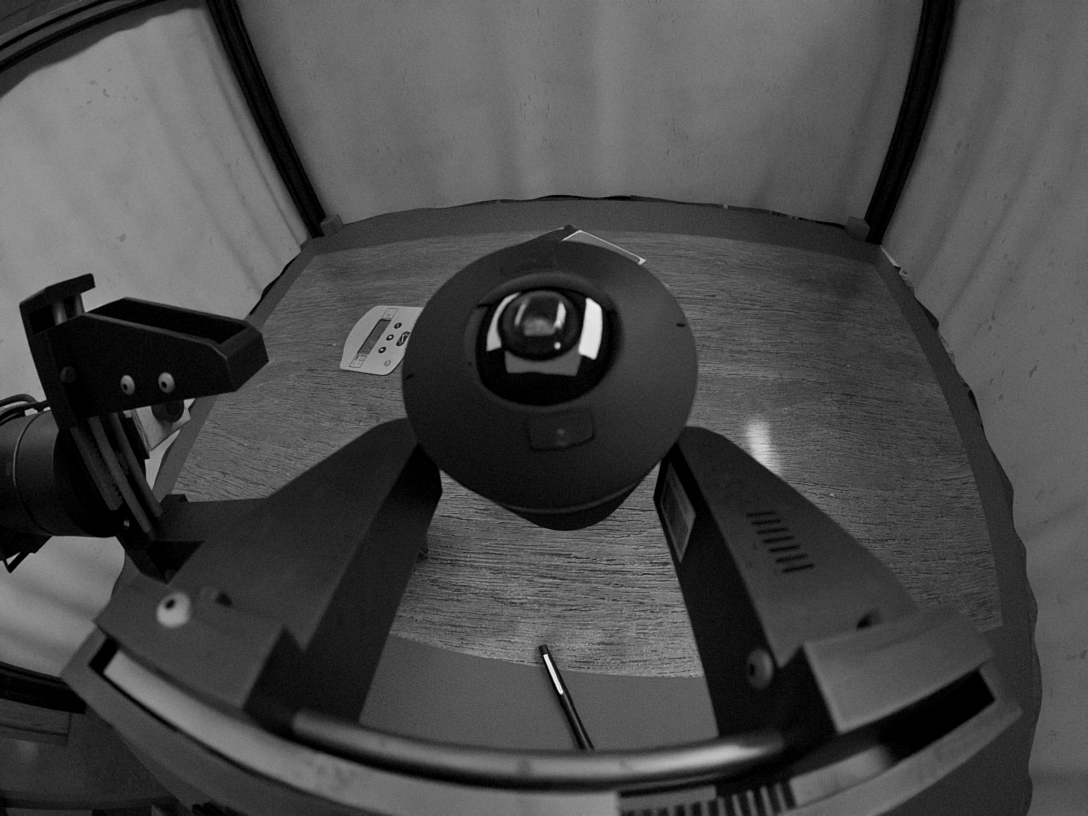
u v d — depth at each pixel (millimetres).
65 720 631
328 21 400
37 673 154
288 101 531
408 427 99
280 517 64
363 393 482
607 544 344
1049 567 172
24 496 61
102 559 330
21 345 203
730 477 79
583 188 696
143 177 347
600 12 394
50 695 154
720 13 351
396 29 431
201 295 540
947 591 242
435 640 310
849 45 312
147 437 136
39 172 160
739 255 559
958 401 359
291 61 453
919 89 286
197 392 84
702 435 97
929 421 352
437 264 625
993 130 194
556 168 675
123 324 69
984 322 320
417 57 479
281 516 65
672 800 208
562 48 464
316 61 467
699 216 637
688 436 96
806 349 439
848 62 338
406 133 621
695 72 452
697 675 268
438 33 442
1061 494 173
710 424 398
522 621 314
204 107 403
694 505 79
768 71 412
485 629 313
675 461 94
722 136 542
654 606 307
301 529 62
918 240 461
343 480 77
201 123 409
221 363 83
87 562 304
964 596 232
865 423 369
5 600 148
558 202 706
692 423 402
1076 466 155
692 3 350
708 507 71
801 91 422
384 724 267
